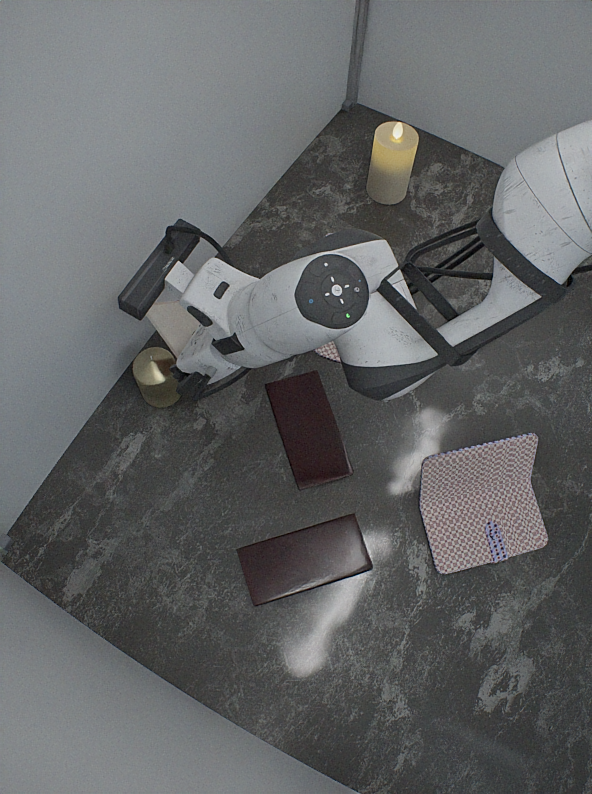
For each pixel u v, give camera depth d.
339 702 0.834
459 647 0.869
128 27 0.613
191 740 0.539
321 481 0.963
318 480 0.963
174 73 0.737
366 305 0.577
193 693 0.834
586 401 1.041
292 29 0.938
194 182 0.936
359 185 1.226
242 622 0.880
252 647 0.865
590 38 0.915
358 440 1.002
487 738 0.812
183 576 0.905
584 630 0.878
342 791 0.720
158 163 0.820
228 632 0.873
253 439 0.998
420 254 0.669
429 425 1.016
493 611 0.892
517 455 0.928
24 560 0.903
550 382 1.054
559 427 1.019
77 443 0.986
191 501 0.954
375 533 0.940
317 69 1.107
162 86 0.731
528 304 0.545
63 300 0.783
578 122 1.071
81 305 0.828
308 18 0.964
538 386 1.050
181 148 0.851
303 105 1.141
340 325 0.566
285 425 0.999
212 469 0.976
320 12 0.988
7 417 0.787
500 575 0.915
